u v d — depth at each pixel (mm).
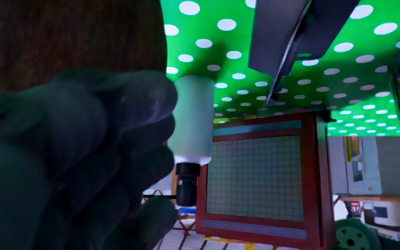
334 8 220
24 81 125
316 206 371
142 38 156
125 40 146
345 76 341
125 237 77
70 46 131
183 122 344
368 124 535
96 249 63
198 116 345
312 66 320
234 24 251
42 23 127
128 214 155
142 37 156
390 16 229
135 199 78
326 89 382
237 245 4571
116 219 69
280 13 205
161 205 87
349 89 378
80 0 134
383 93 385
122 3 148
